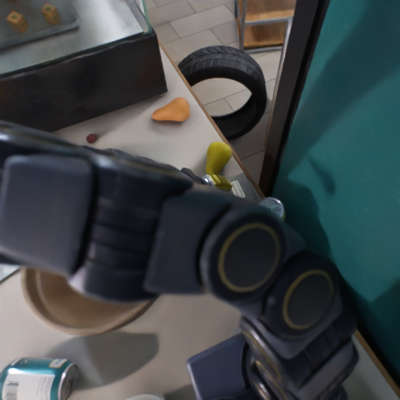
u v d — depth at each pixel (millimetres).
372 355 546
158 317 598
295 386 198
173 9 2913
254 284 151
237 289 149
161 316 599
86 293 130
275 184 764
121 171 122
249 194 675
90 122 894
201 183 515
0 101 731
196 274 143
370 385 525
